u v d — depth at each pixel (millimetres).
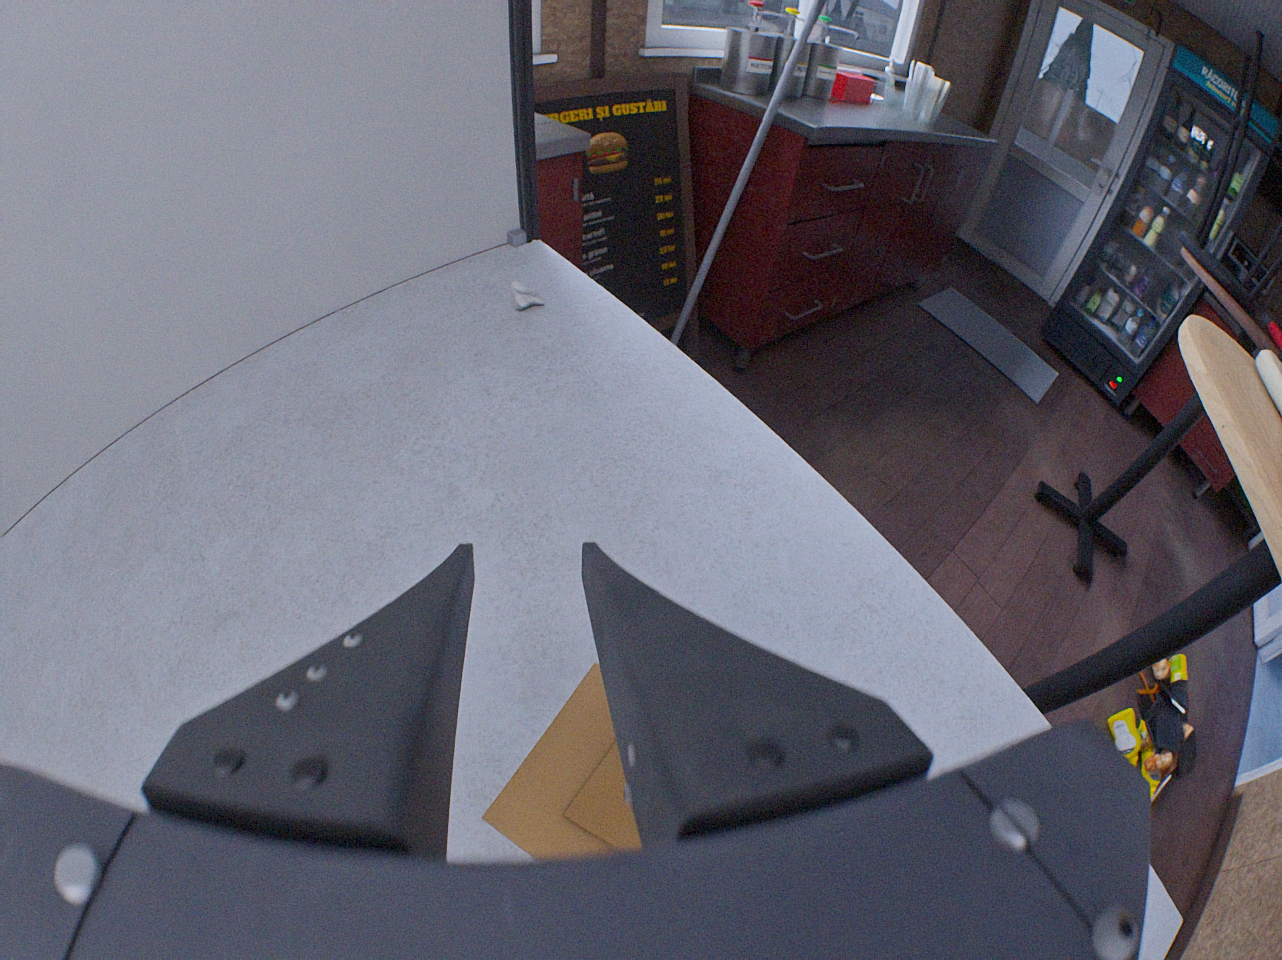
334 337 506
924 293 2212
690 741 56
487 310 534
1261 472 195
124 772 231
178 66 219
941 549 1367
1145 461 1093
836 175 1151
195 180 314
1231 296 594
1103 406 1886
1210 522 1510
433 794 57
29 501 340
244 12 223
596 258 1306
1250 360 346
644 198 1277
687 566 372
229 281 415
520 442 429
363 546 365
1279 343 501
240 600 329
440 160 480
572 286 566
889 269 1751
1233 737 884
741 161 1178
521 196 574
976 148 1447
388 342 501
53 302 264
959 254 2589
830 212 1263
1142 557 1375
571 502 398
